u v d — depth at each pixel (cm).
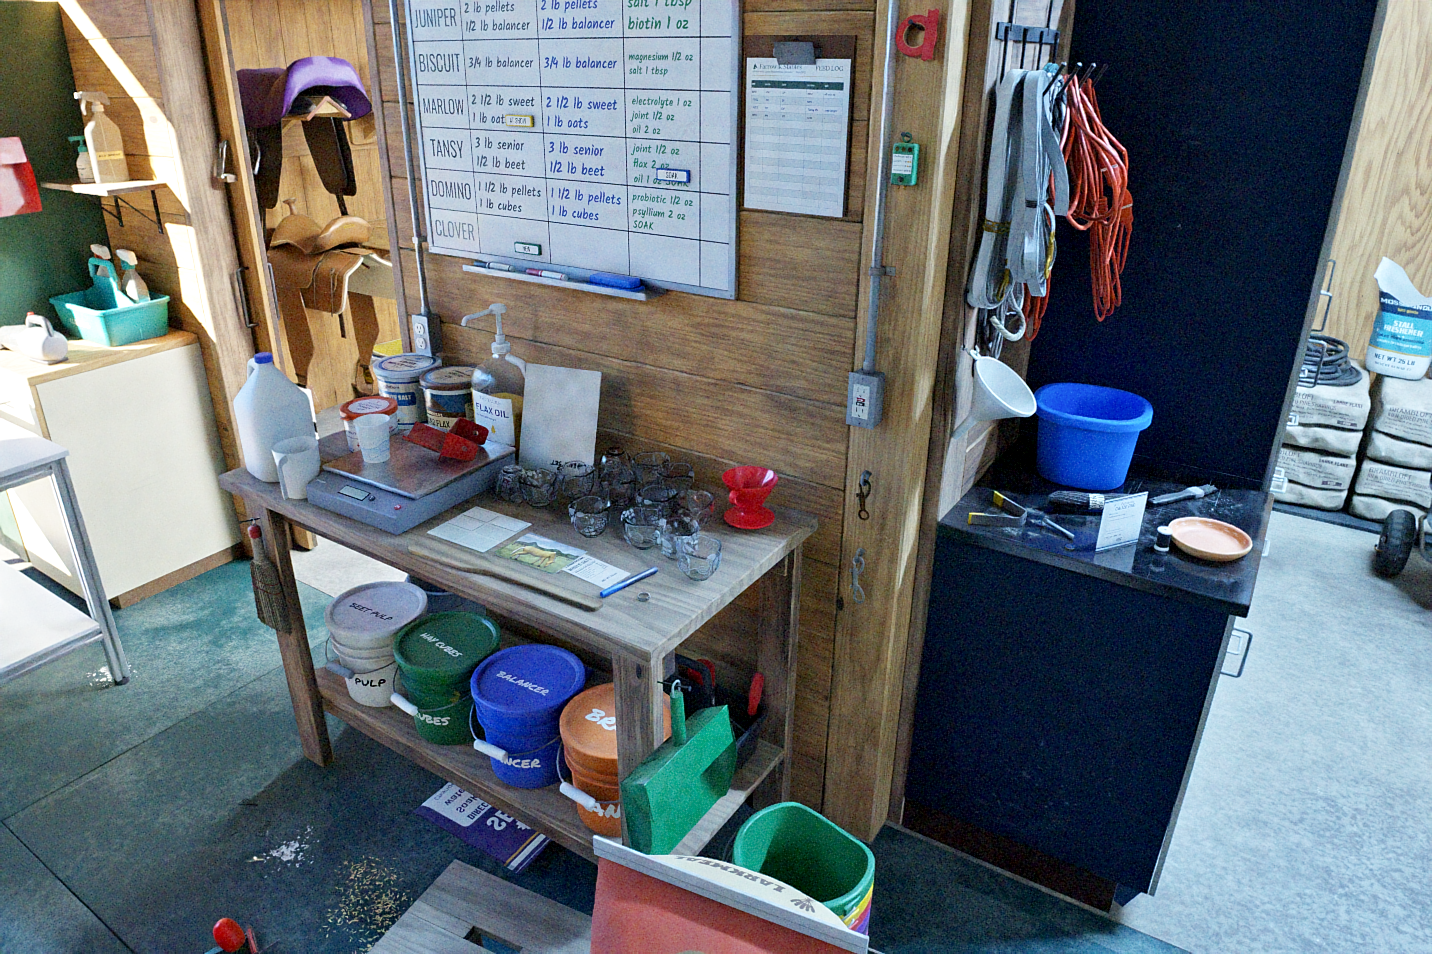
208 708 274.1
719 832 233.3
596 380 215.8
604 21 190.1
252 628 313.2
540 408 221.1
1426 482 369.8
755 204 186.4
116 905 208.0
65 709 271.7
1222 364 210.1
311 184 469.2
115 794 240.4
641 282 207.5
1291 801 241.8
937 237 172.2
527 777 211.4
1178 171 201.6
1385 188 419.3
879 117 167.4
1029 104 163.1
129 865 218.9
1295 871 220.2
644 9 184.1
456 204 230.8
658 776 161.2
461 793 240.9
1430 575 350.5
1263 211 195.3
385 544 189.6
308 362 445.0
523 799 210.2
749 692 222.6
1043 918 209.2
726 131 183.7
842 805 230.6
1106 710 192.6
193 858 221.7
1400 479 374.7
